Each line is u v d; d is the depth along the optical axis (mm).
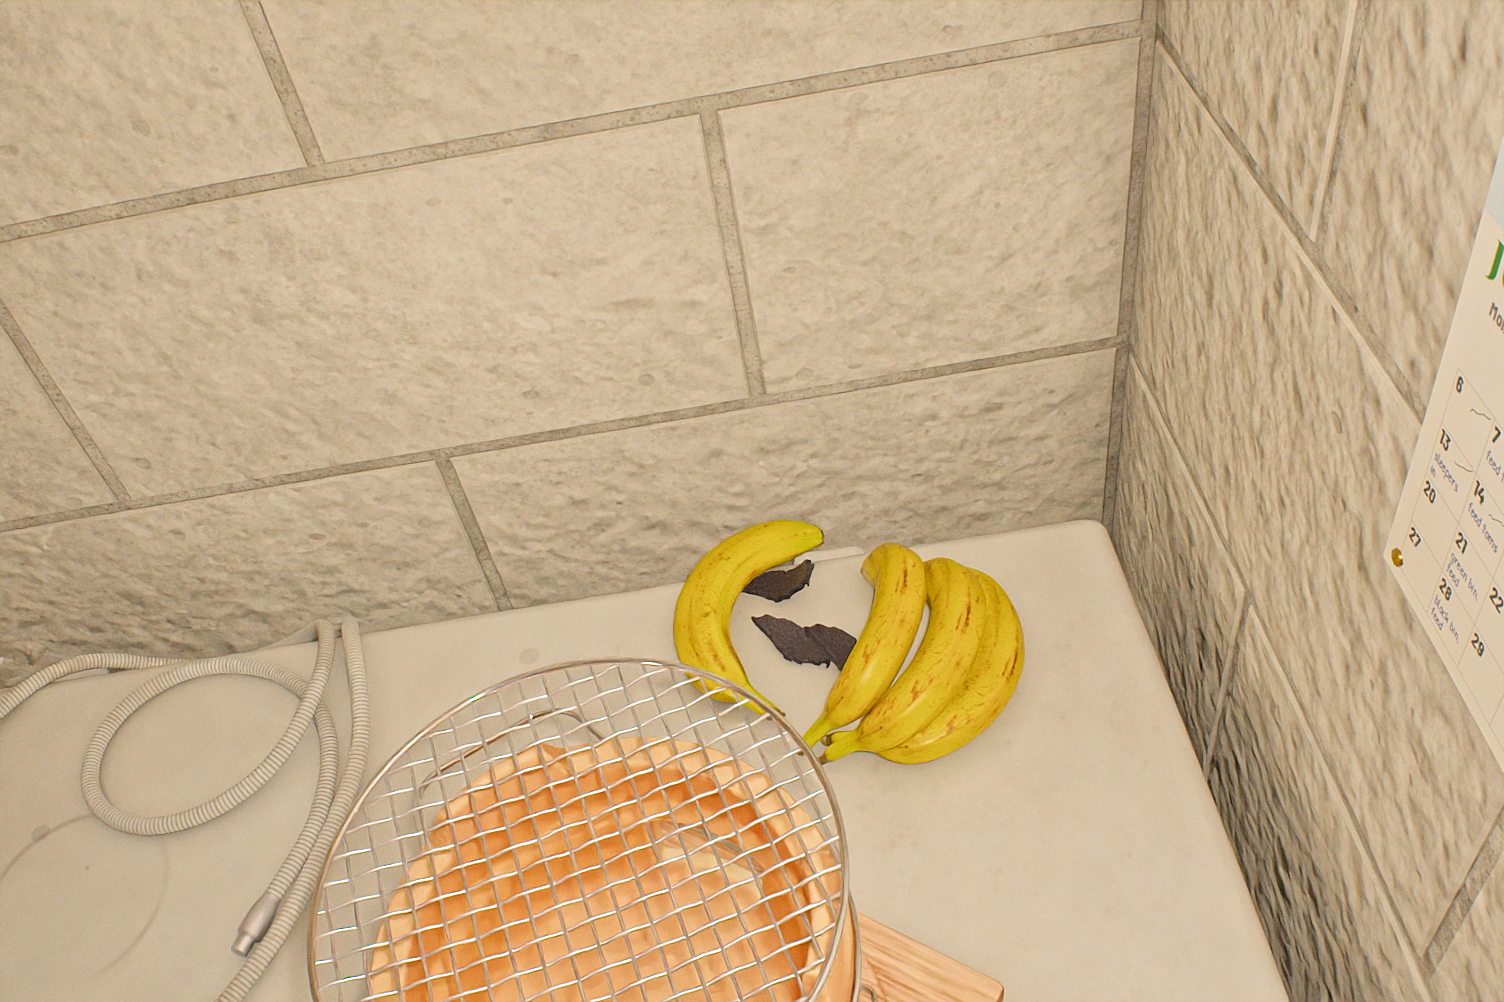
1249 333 654
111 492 908
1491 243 417
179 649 1029
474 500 939
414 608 1016
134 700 845
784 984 573
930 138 762
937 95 743
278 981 700
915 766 735
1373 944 614
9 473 886
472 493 934
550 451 911
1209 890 659
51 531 928
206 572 970
